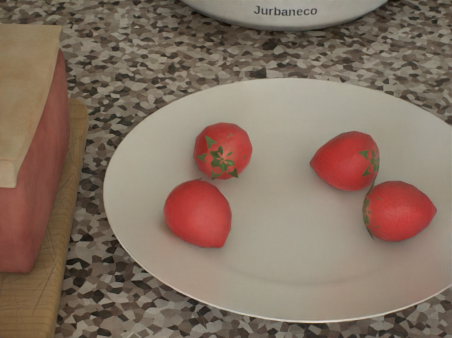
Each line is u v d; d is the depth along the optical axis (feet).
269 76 2.308
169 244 1.816
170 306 1.767
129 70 2.319
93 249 1.872
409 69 2.339
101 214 1.945
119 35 2.432
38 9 2.519
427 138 2.048
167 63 2.343
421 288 1.721
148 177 1.953
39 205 1.728
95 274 1.823
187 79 2.294
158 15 2.504
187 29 2.456
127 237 1.803
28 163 1.667
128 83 2.279
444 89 2.280
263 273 1.798
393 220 1.809
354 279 1.773
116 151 1.979
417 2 2.572
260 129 2.096
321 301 1.708
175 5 2.542
